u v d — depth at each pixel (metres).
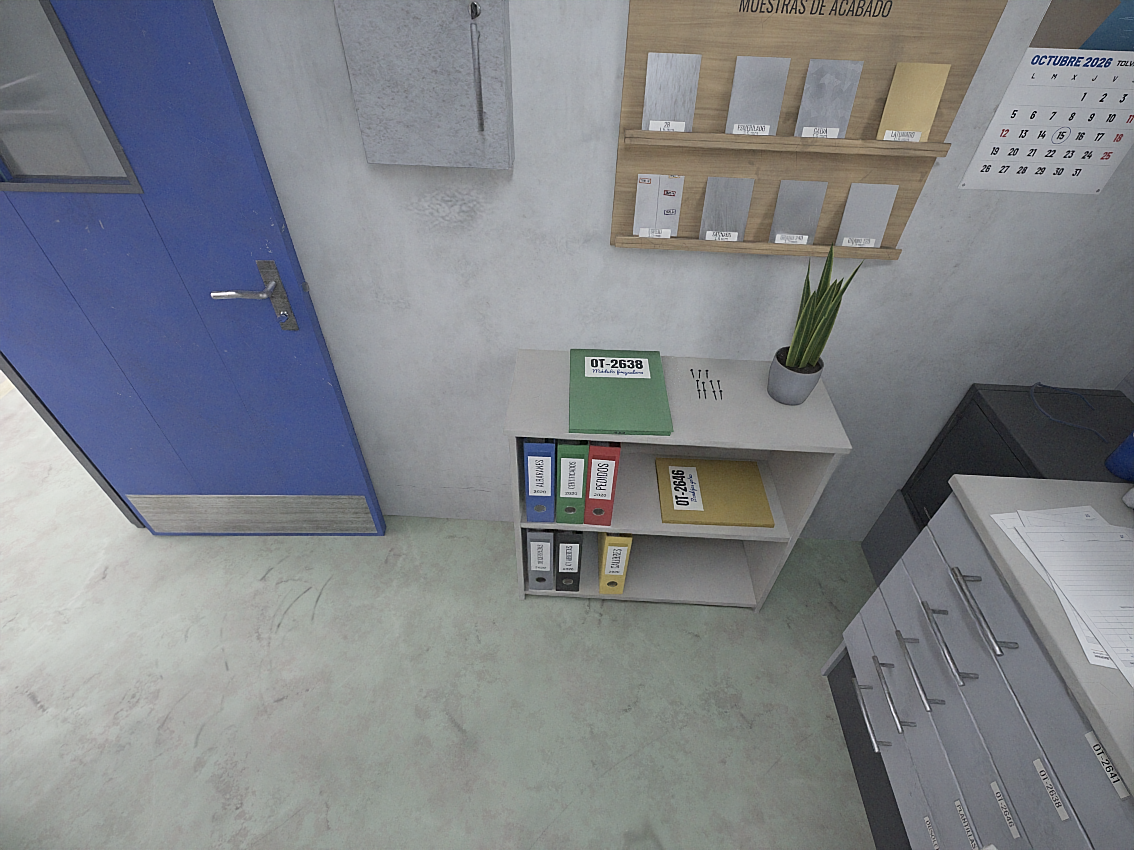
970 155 1.159
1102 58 1.033
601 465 1.414
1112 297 1.361
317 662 1.702
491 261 1.377
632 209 1.256
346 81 1.122
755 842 1.403
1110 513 1.047
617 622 1.821
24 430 2.389
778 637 1.797
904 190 1.199
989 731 1.002
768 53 1.043
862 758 1.483
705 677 1.699
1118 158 1.147
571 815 1.434
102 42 0.997
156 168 1.145
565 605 1.860
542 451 1.390
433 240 1.346
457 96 1.060
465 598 1.870
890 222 1.247
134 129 1.094
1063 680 0.858
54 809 1.416
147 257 1.278
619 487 1.691
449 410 1.728
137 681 1.648
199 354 1.466
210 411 1.604
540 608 1.850
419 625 1.796
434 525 2.083
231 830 1.394
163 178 1.159
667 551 1.966
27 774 1.470
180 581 1.889
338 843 1.380
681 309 1.443
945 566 1.142
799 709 1.638
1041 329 1.431
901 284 1.365
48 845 1.363
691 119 1.102
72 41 0.995
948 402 1.609
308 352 1.467
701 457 1.791
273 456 1.736
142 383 1.530
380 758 1.518
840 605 1.885
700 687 1.676
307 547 1.999
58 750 1.512
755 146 1.110
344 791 1.460
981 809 1.011
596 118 1.146
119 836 1.379
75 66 1.018
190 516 1.933
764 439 1.312
